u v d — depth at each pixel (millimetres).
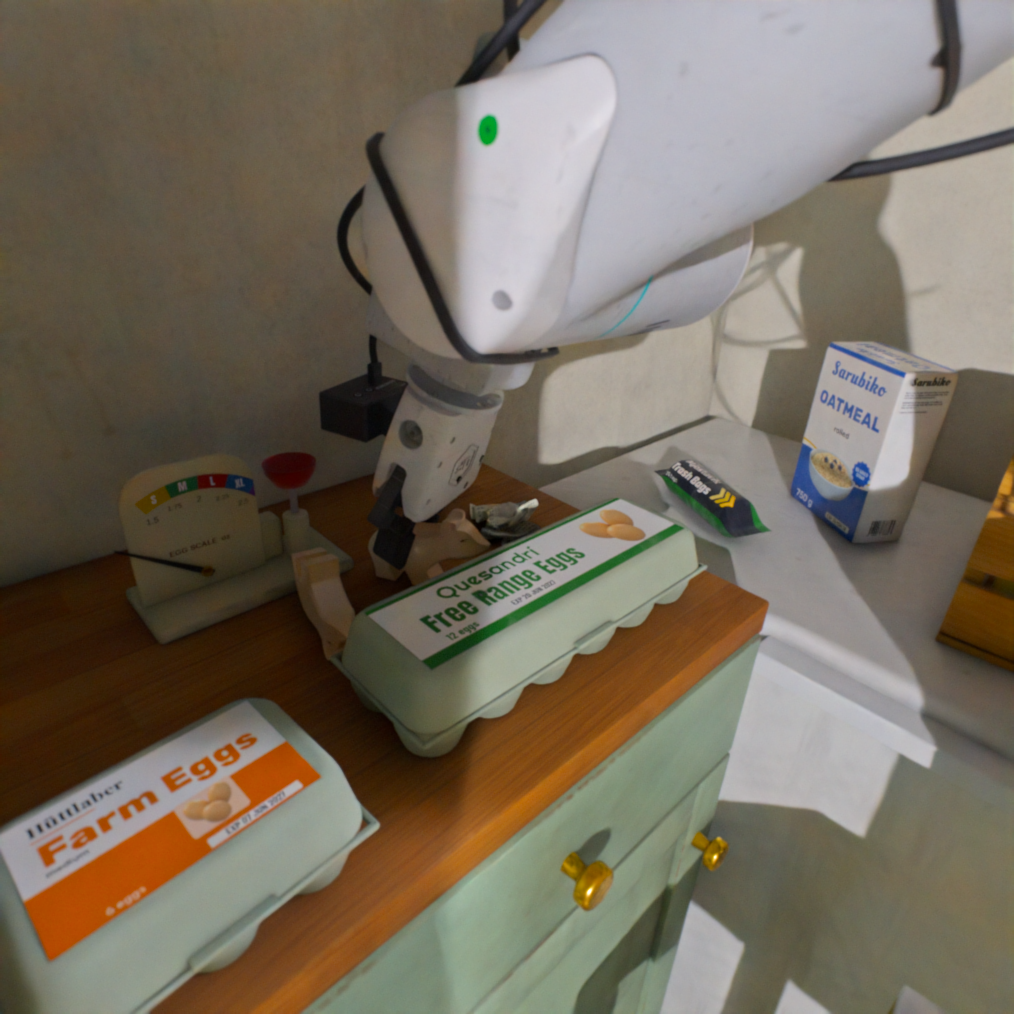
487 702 418
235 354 635
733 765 773
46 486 565
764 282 1172
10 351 514
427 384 479
